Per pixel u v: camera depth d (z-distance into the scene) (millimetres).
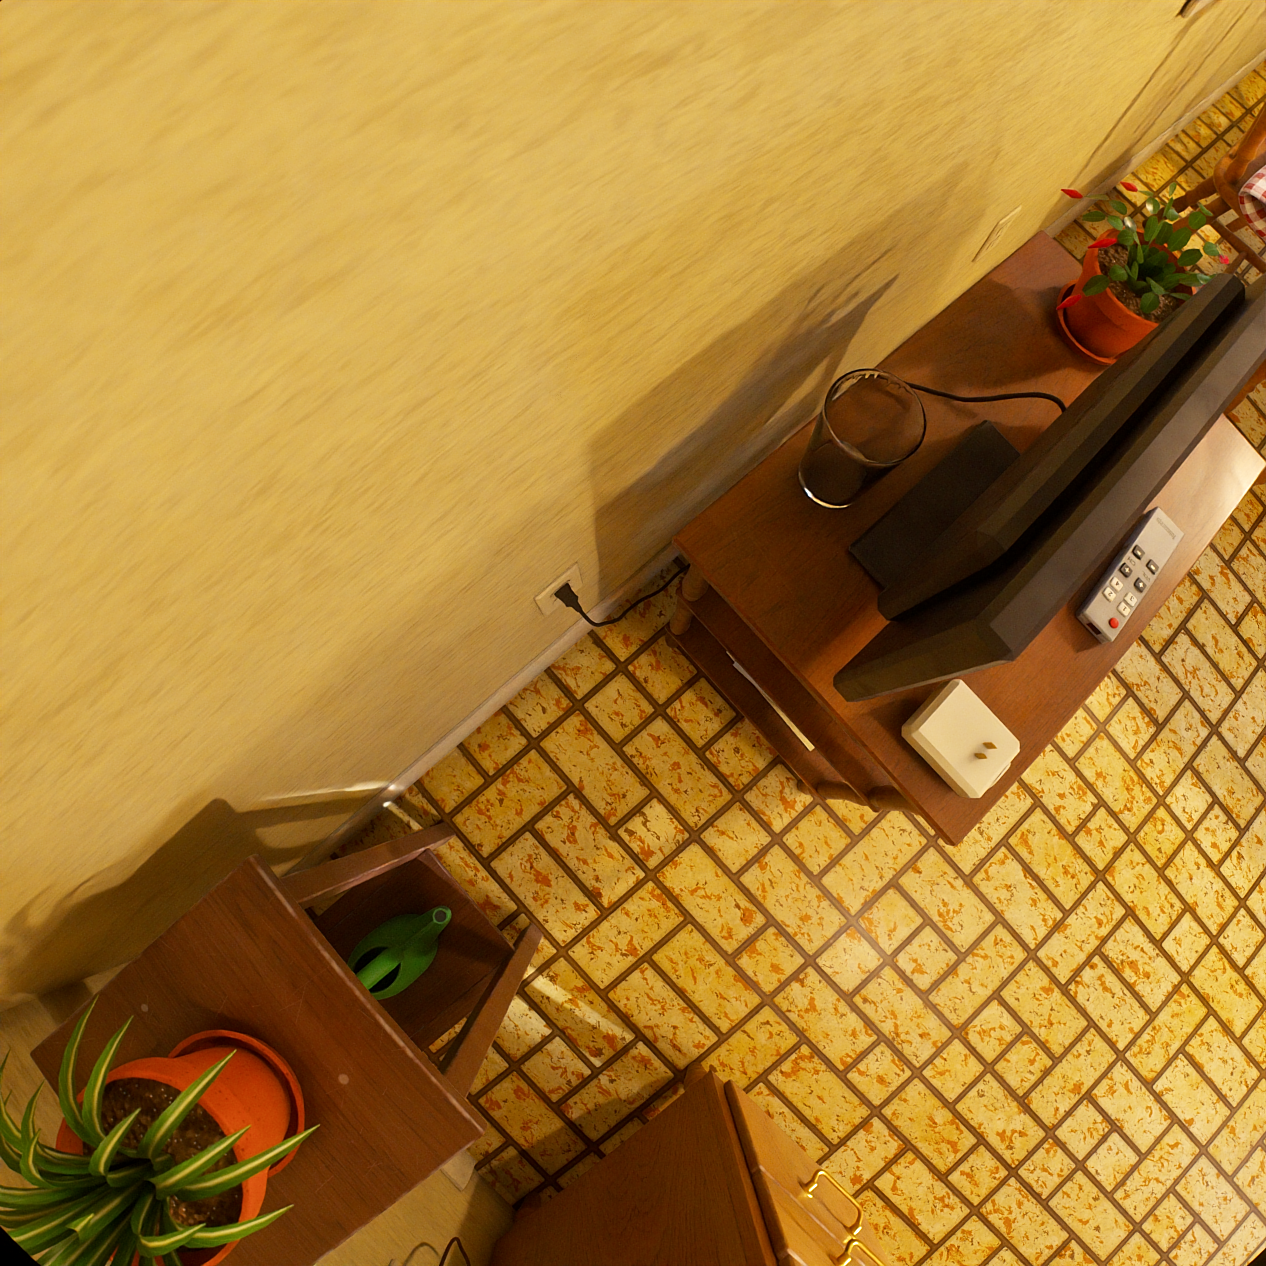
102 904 626
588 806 1281
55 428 231
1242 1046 1210
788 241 583
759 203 491
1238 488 748
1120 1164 1163
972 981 1234
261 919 558
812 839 1280
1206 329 444
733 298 605
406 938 956
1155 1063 1203
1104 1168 1162
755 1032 1211
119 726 421
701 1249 676
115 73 157
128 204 189
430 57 224
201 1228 333
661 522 1110
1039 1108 1186
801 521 720
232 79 182
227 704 519
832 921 1252
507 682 1230
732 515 719
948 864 1276
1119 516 375
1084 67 714
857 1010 1221
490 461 533
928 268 1001
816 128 452
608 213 382
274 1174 515
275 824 875
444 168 274
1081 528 373
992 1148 1170
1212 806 1306
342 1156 521
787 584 708
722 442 983
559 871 1258
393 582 578
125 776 476
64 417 231
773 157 448
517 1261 904
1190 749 1327
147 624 368
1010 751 632
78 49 146
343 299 296
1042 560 371
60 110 154
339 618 554
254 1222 365
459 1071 621
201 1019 538
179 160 191
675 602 1356
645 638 1341
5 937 511
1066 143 954
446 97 244
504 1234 1011
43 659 318
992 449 730
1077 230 1564
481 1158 1150
